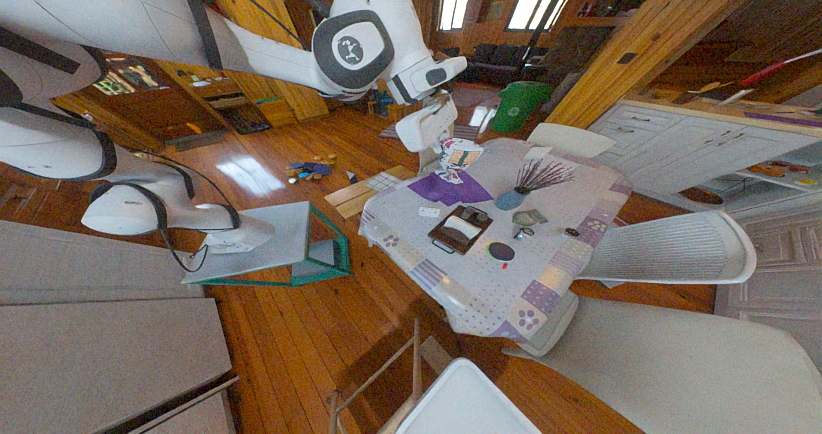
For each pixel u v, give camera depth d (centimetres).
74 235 81.0
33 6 14.4
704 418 35.6
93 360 57.6
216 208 49.4
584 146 111.8
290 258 60.9
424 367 91.5
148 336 72.6
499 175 95.6
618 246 83.9
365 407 82.2
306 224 71.1
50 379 49.5
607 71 128.8
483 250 64.6
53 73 19.6
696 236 63.1
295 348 97.3
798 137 107.0
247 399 84.3
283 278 124.0
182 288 102.3
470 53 553.3
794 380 34.8
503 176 94.9
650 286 118.0
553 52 299.0
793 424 31.2
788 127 106.2
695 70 233.3
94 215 30.7
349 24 20.1
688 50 217.6
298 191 187.6
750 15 225.4
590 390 47.0
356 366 92.0
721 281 47.5
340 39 20.7
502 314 49.2
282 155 238.6
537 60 403.2
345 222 158.0
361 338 100.1
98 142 28.1
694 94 125.2
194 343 83.5
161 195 37.4
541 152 99.4
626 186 87.0
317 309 110.4
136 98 226.5
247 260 60.5
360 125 305.1
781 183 122.1
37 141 23.5
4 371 45.6
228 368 86.8
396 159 229.1
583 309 70.6
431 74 25.4
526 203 80.8
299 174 201.8
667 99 140.6
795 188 119.9
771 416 32.8
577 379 50.7
